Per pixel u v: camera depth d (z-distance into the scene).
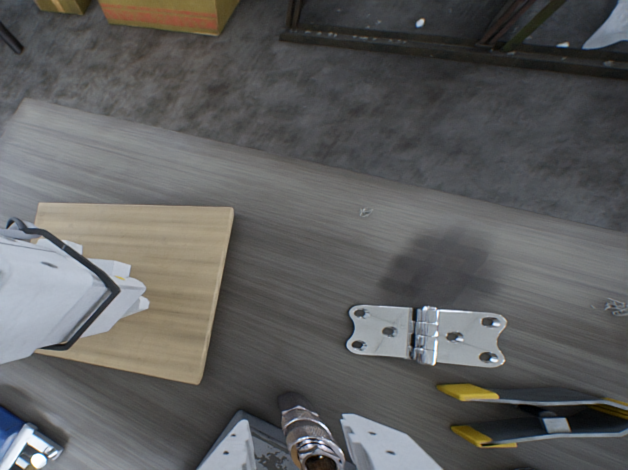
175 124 1.068
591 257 0.126
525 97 0.792
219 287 0.164
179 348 0.155
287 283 0.159
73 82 1.210
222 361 0.164
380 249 0.148
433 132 0.843
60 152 0.207
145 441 0.172
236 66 1.023
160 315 0.160
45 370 0.195
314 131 0.933
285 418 0.124
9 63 1.317
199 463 0.163
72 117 0.207
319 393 0.150
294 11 0.948
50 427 0.191
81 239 0.178
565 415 0.124
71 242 0.167
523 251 0.132
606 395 0.121
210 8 0.959
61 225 0.183
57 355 0.175
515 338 0.131
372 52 0.907
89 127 0.202
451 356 0.134
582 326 0.125
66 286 0.068
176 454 0.167
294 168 0.163
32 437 0.183
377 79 0.896
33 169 0.213
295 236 0.160
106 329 0.126
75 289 0.073
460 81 0.836
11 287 0.053
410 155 0.854
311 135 0.935
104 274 0.089
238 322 0.164
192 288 0.156
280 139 0.960
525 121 0.787
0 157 0.222
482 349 0.131
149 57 1.122
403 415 0.139
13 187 0.216
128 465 0.174
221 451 0.067
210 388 0.165
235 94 1.015
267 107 0.981
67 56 1.231
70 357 0.173
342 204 0.155
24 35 1.307
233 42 1.034
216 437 0.162
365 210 0.151
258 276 0.163
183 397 0.169
